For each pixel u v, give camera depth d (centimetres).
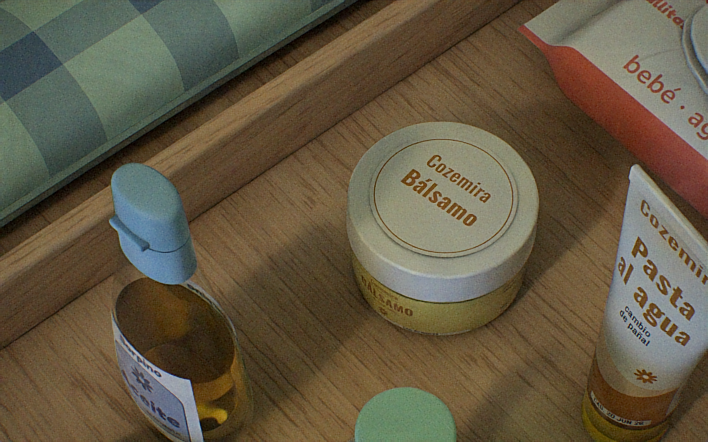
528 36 69.4
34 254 60.4
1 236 66.1
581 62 66.3
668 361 53.8
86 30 65.4
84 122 64.4
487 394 62.0
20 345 63.2
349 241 61.9
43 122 63.6
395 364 62.8
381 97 70.2
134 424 61.2
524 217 60.4
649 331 53.7
